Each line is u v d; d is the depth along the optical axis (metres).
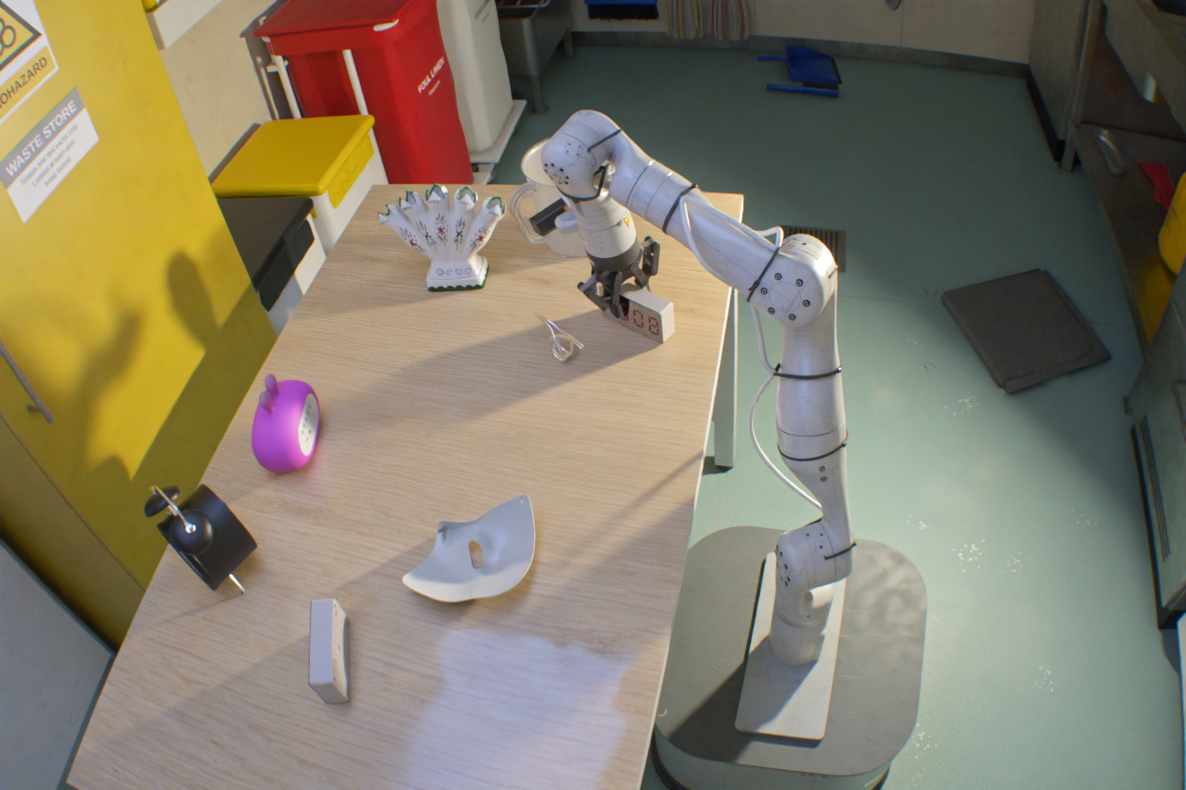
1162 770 1.392
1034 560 1.806
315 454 1.273
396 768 0.936
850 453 2.083
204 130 2.065
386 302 1.484
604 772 0.913
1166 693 1.509
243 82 2.195
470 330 1.412
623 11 3.406
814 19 3.313
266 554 1.160
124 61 1.171
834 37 3.350
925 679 1.666
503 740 0.952
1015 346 2.197
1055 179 2.736
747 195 2.805
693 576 1.579
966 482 1.979
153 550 1.377
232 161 2.129
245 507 1.219
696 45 3.540
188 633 1.080
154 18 1.518
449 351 1.385
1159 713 1.483
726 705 1.401
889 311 2.387
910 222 2.639
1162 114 2.503
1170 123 2.515
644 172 1.057
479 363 1.360
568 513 1.157
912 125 3.015
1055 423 2.053
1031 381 2.128
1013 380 2.131
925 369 2.231
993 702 1.600
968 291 2.356
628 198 1.072
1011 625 1.711
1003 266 2.463
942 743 1.563
